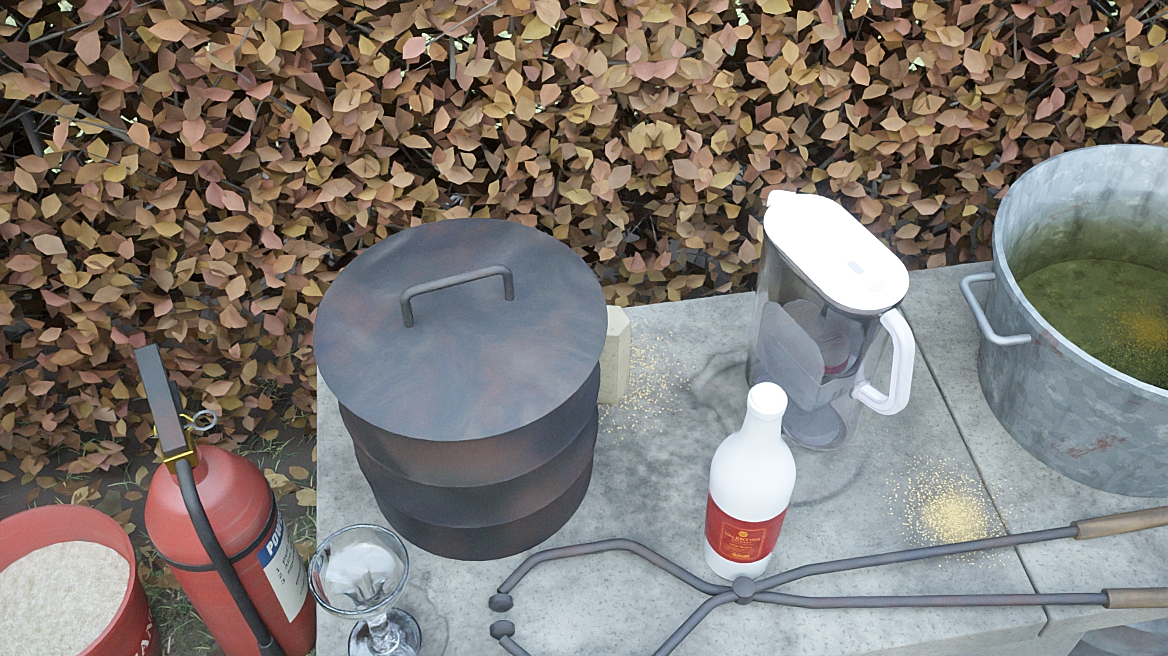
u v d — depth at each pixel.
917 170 1.741
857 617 1.102
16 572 1.517
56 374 1.980
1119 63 1.517
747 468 0.984
